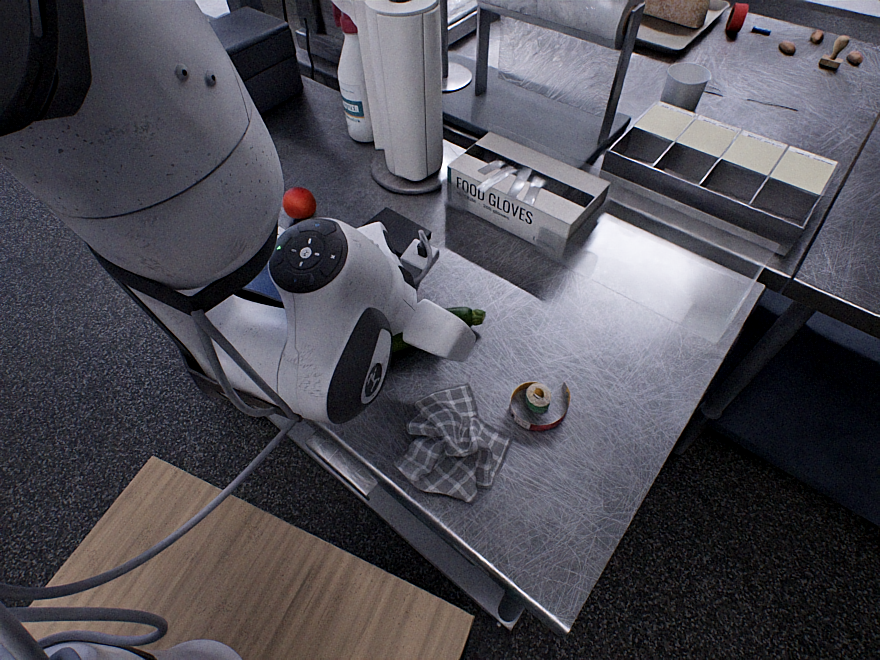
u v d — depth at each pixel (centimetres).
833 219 85.6
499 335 72.7
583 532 56.3
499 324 73.8
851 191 89.8
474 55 122.7
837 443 122.7
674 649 123.4
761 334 142.4
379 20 71.2
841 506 142.8
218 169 22.6
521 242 83.9
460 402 66.2
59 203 21.3
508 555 55.0
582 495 58.7
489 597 104.5
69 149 18.8
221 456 155.7
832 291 76.2
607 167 90.6
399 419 65.1
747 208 79.1
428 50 75.2
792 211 84.3
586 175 81.6
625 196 90.3
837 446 122.3
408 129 83.4
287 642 53.8
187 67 19.9
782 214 85.7
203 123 21.2
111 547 60.0
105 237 23.0
